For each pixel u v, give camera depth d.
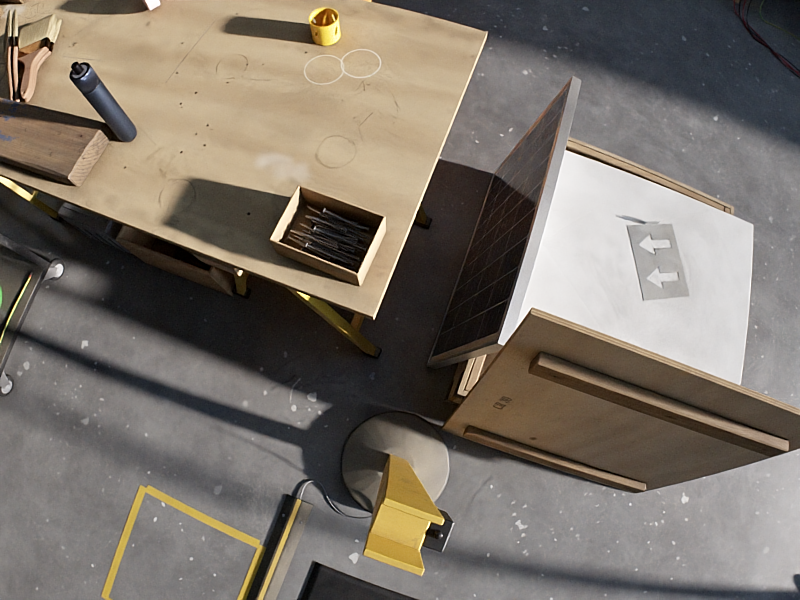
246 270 0.682
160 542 1.246
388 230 0.693
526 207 1.035
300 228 0.692
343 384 1.381
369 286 0.670
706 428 0.719
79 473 1.298
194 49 0.802
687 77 1.709
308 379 1.385
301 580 1.223
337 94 0.763
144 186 0.720
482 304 1.079
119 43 0.816
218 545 1.248
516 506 1.278
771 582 1.165
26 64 0.780
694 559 1.209
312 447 1.331
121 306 1.450
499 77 1.685
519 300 0.894
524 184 1.125
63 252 1.506
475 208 1.532
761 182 1.571
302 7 0.826
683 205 1.185
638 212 1.178
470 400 1.050
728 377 1.053
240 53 0.794
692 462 0.926
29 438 1.325
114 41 0.819
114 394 1.370
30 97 0.783
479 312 1.077
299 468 1.314
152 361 1.400
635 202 1.187
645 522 1.250
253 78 0.776
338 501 1.288
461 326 1.185
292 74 0.777
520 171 1.213
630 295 1.115
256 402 1.366
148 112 0.762
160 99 0.770
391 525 0.423
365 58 0.785
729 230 1.165
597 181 1.203
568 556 1.232
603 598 1.190
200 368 1.394
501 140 1.605
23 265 1.358
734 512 1.243
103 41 0.821
